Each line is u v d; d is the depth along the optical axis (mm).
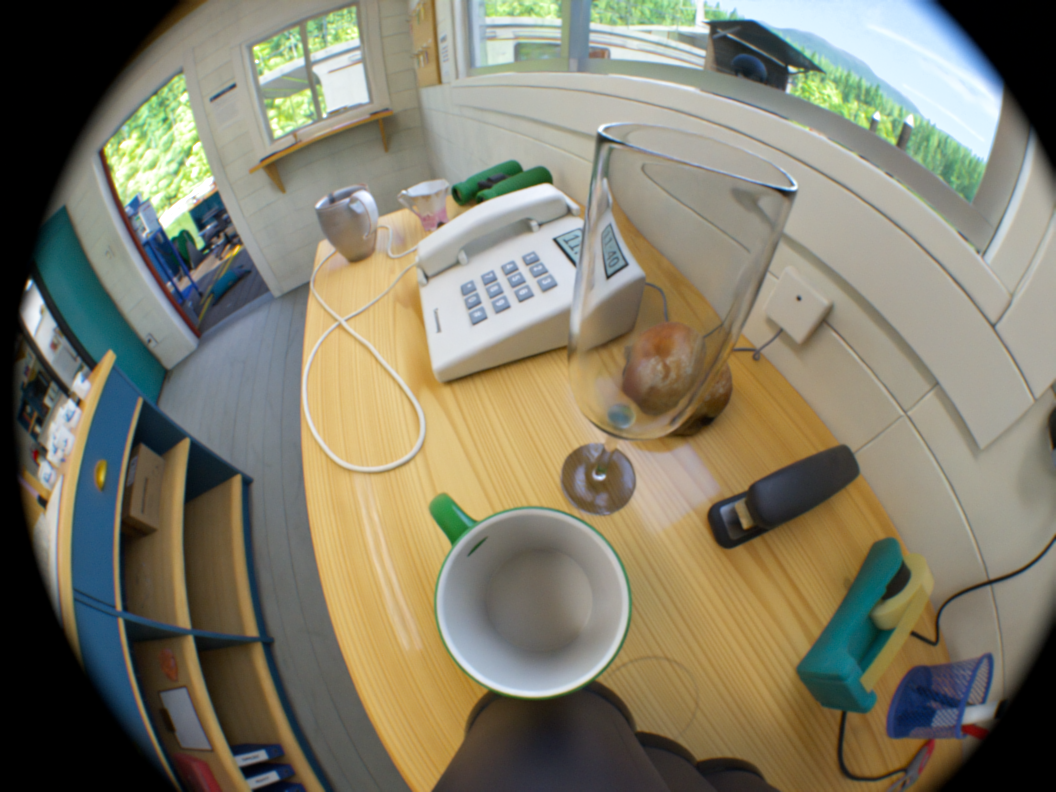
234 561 767
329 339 318
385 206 1885
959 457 125
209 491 906
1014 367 61
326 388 279
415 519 215
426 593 185
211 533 803
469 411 268
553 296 272
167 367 1427
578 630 171
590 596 183
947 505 137
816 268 221
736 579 191
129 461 452
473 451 248
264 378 1405
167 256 2104
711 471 240
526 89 458
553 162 534
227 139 835
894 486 198
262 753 287
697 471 240
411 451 241
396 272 389
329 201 357
